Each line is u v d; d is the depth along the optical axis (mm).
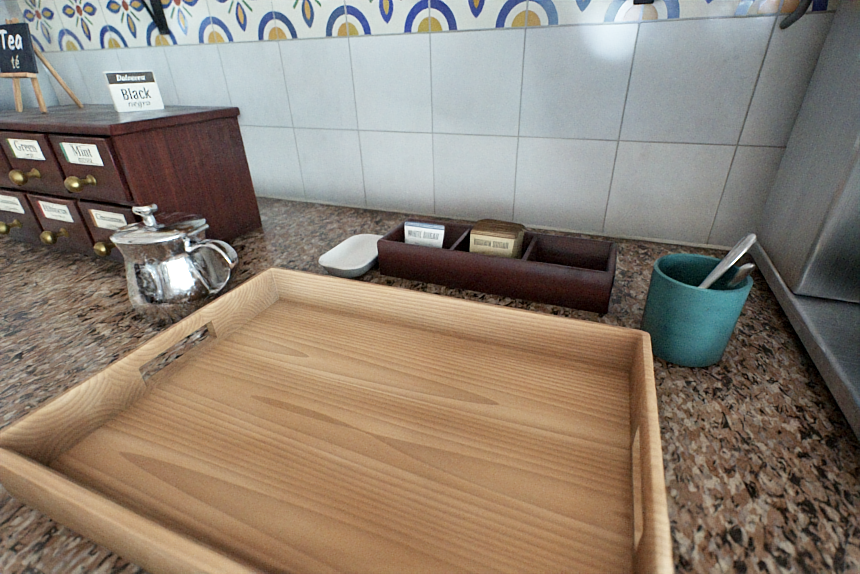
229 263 471
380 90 728
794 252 453
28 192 658
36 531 275
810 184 444
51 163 589
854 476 295
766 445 319
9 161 635
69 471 306
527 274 499
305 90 784
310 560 247
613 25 563
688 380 384
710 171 595
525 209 724
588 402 352
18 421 294
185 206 624
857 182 383
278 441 325
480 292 537
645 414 286
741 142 566
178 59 865
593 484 286
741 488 289
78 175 577
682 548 255
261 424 340
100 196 579
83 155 552
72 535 272
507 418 339
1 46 650
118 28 888
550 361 401
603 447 312
